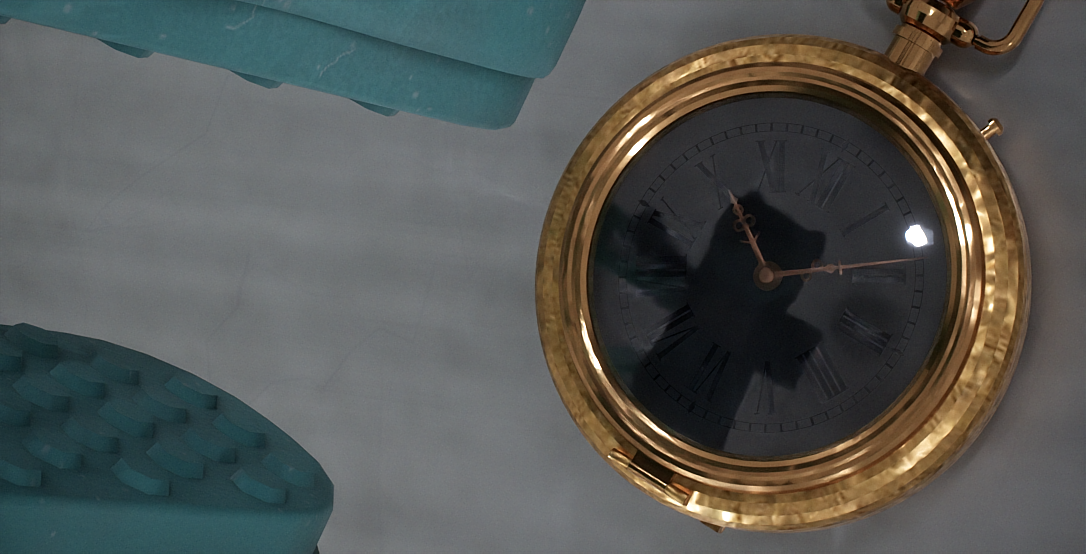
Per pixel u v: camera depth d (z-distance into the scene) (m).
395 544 0.200
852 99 0.178
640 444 0.179
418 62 0.134
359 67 0.131
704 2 0.191
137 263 0.210
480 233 0.198
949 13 0.179
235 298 0.206
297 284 0.204
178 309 0.208
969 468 0.182
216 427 0.150
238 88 0.207
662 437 0.179
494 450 0.197
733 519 0.178
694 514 0.179
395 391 0.200
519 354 0.196
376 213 0.201
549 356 0.184
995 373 0.174
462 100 0.137
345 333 0.202
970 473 0.182
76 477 0.134
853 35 0.186
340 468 0.202
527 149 0.196
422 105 0.135
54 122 0.213
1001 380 0.175
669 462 0.178
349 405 0.202
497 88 0.139
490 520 0.197
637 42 0.193
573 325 0.182
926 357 0.174
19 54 0.215
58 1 0.117
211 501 0.139
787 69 0.180
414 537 0.200
